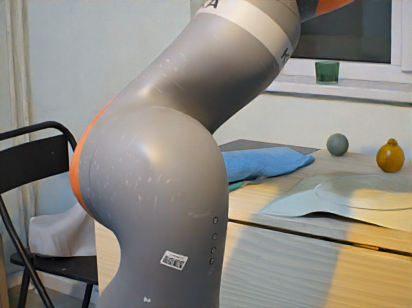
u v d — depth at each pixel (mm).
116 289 907
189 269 873
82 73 2665
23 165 2169
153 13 2418
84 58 2645
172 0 2362
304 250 1392
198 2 2357
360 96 2006
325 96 2104
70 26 2658
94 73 2629
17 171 2146
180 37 953
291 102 2174
